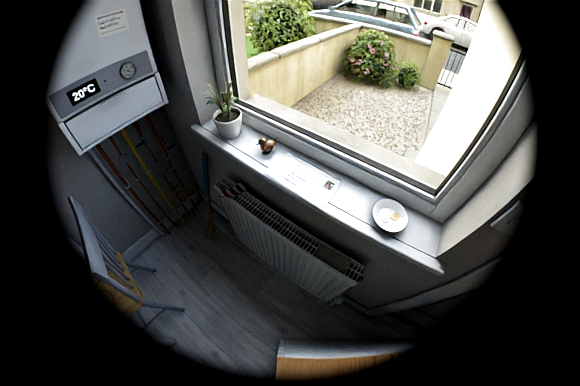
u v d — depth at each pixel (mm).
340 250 710
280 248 783
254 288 1128
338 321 974
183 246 1300
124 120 637
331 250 652
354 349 525
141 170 1064
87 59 454
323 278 723
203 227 1430
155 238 1303
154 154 1107
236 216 914
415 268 512
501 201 281
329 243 734
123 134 840
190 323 916
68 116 460
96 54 472
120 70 552
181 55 642
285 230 739
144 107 688
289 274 1003
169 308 853
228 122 713
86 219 588
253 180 813
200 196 1579
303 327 952
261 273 1205
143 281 1062
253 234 913
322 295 893
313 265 693
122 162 868
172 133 1166
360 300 935
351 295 961
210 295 1068
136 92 638
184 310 971
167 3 534
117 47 519
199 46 676
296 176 649
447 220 491
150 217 1226
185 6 562
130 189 962
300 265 769
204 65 730
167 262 1194
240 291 1107
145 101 682
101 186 868
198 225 1439
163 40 668
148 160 1085
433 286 505
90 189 814
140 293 693
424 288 539
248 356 808
